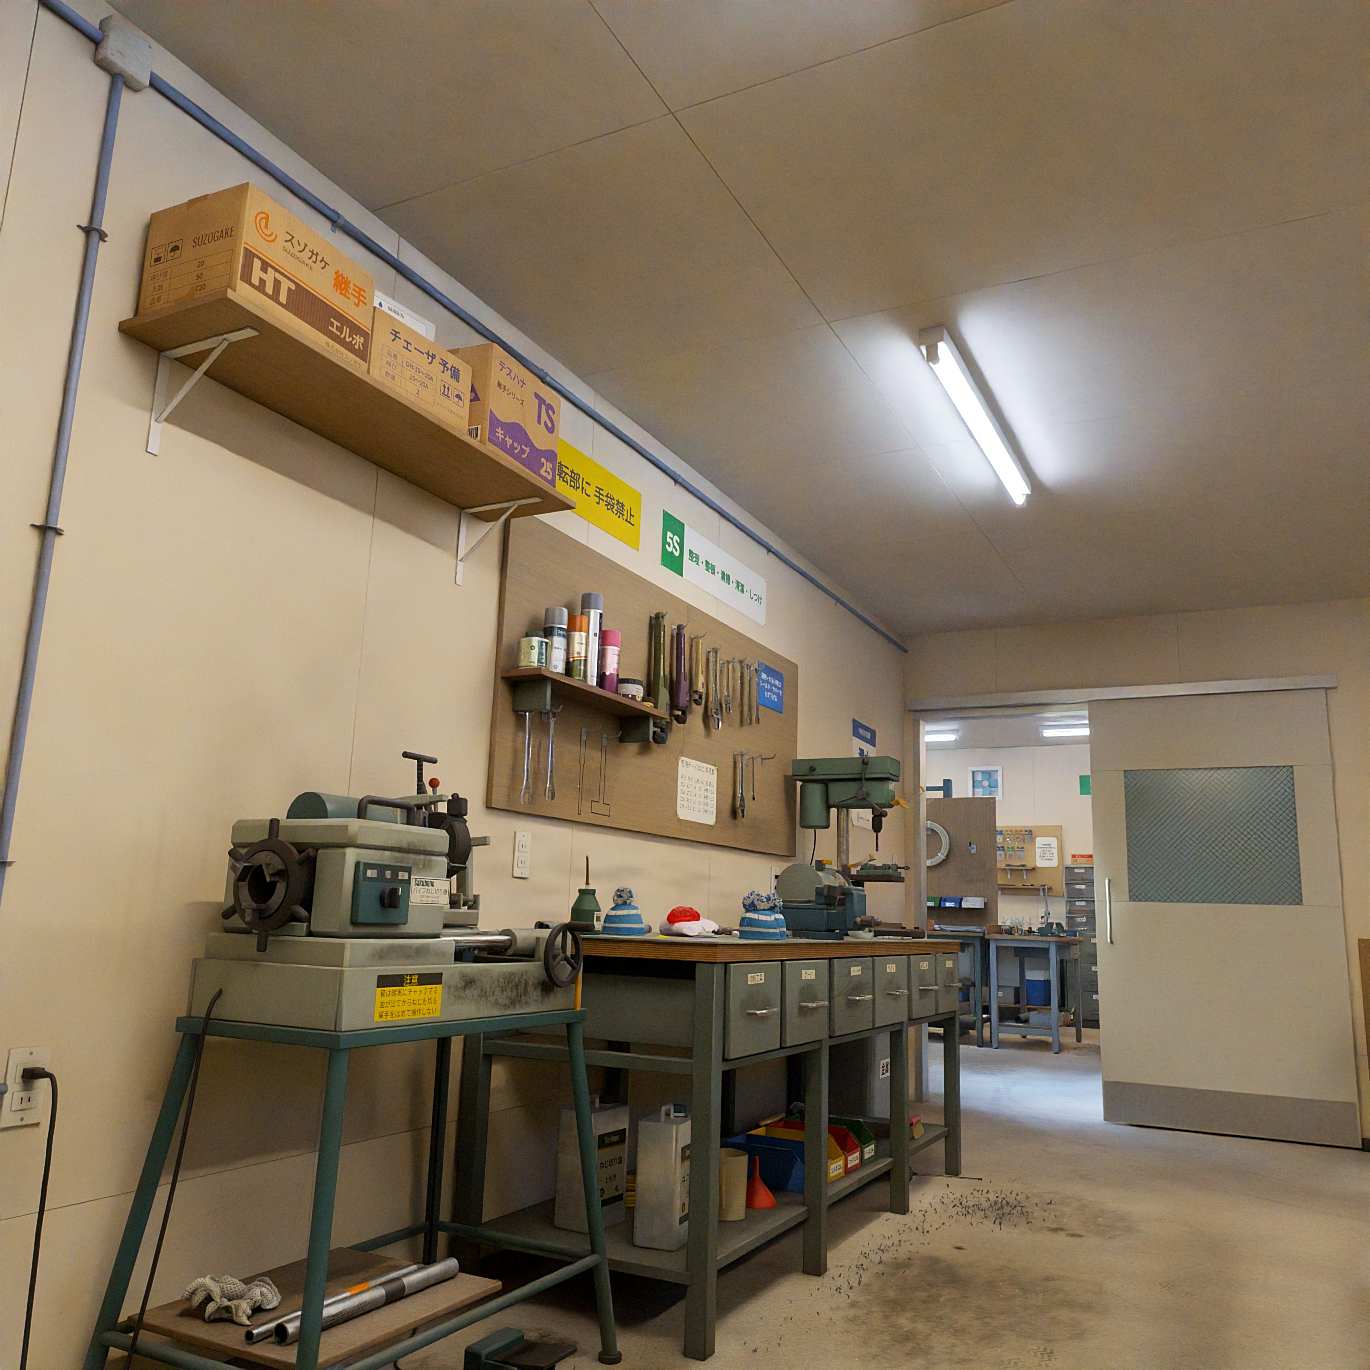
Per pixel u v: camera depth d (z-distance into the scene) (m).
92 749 1.965
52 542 1.900
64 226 1.979
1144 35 2.077
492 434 2.594
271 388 2.270
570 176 2.530
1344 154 2.373
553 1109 3.121
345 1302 1.886
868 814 5.682
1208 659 5.692
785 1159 3.185
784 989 2.840
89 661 1.970
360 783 2.538
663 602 3.832
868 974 3.396
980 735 11.388
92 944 1.943
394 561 2.683
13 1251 1.792
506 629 3.026
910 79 2.205
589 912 2.757
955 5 2.024
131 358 2.082
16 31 1.922
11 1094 1.798
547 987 2.339
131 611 2.050
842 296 2.977
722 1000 2.538
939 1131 4.169
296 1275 2.111
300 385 2.252
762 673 4.542
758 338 3.206
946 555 5.024
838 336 3.180
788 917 3.324
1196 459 3.920
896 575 5.337
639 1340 2.467
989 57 2.142
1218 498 4.262
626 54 2.166
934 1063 7.632
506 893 2.991
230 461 2.269
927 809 9.814
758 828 4.420
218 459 2.243
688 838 3.888
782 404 3.611
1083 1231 3.489
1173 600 5.583
